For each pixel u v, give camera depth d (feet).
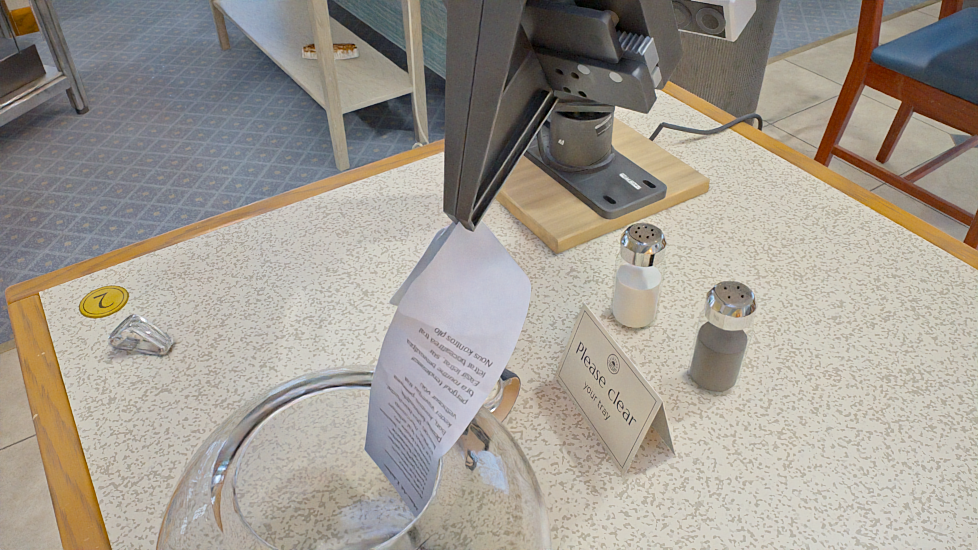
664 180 2.493
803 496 1.649
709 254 2.286
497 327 1.121
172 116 8.138
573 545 1.575
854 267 2.227
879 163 7.167
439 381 1.145
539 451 1.756
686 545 1.569
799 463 1.714
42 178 7.265
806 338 2.012
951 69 5.153
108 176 7.263
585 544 1.576
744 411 1.831
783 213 2.436
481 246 1.108
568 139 2.421
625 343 2.013
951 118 5.253
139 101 8.422
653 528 1.600
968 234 5.432
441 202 2.519
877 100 8.107
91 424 1.839
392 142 7.621
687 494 1.661
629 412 1.669
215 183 7.127
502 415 1.820
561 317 2.093
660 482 1.686
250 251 2.342
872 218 2.407
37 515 4.458
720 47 5.013
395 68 7.489
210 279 2.245
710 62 5.064
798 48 9.097
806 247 2.303
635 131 2.735
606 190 2.398
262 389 1.916
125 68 9.081
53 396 1.907
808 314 2.081
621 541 1.579
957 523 1.588
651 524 1.607
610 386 1.726
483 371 1.123
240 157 7.469
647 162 2.578
